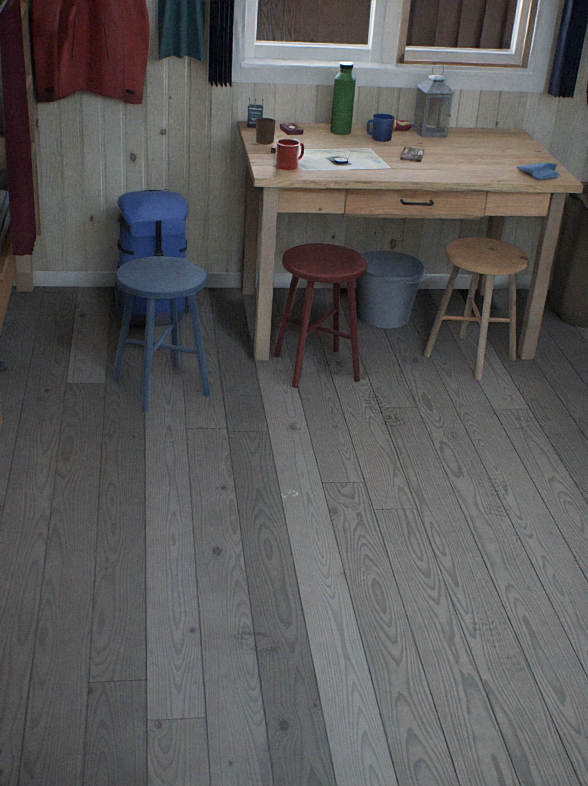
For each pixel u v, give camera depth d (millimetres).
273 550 3101
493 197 3900
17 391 3788
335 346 4189
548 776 2449
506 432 3758
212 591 2929
